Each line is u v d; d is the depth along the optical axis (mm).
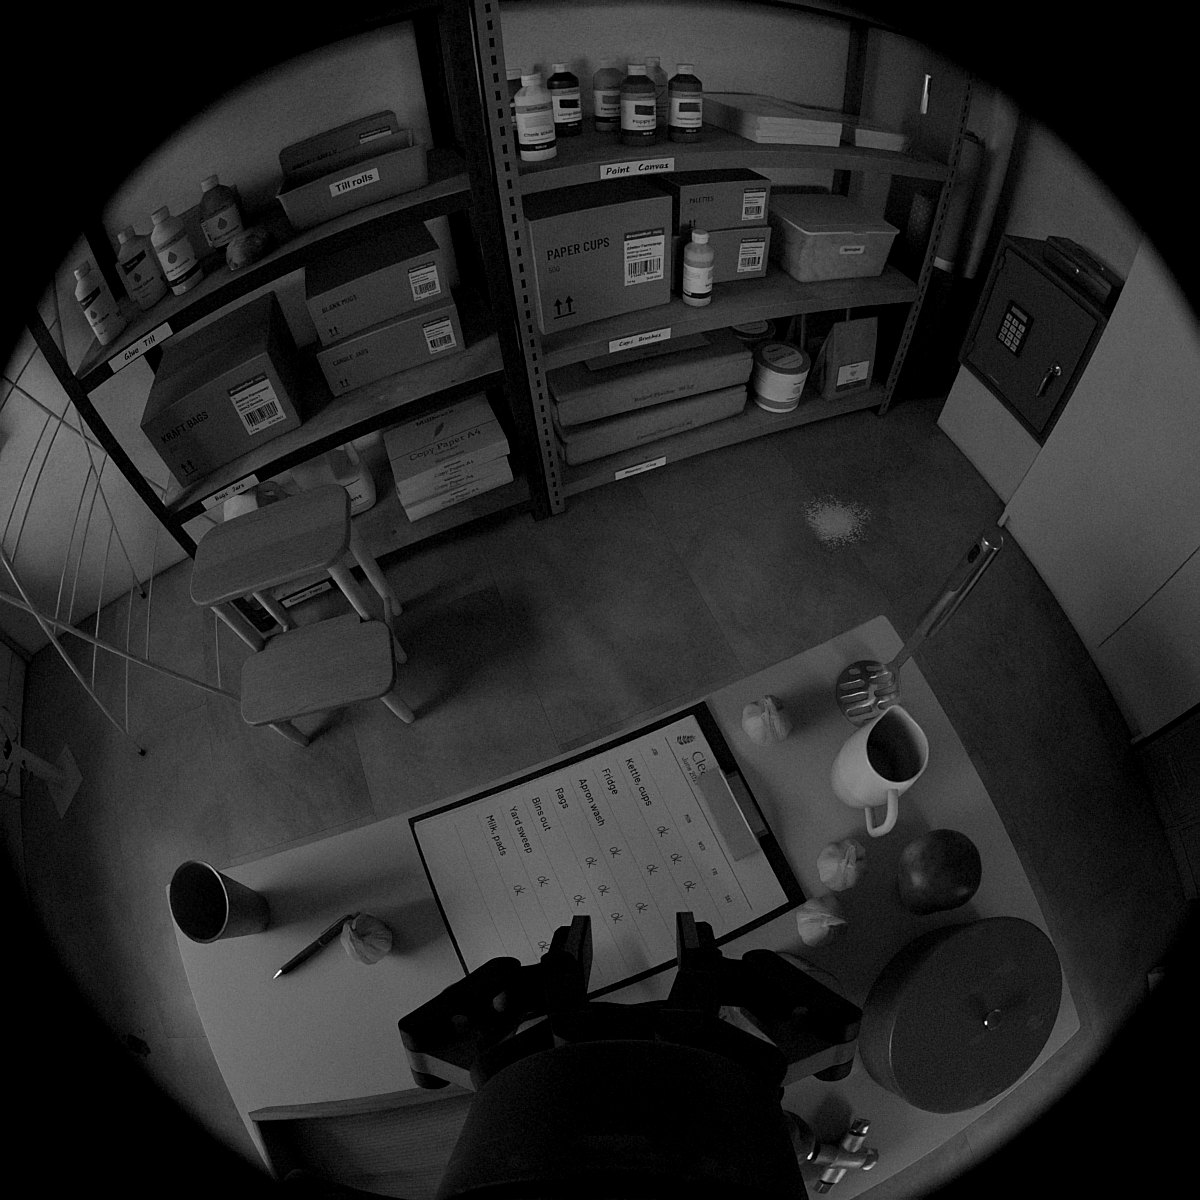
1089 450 1128
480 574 1578
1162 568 990
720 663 1433
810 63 1012
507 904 507
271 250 775
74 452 1108
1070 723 1289
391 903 510
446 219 1203
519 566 1586
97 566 1456
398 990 465
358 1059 423
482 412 1524
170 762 1321
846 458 1750
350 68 726
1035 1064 364
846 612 1487
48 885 1073
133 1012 925
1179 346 697
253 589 1020
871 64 1014
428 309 1117
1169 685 1033
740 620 1487
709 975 159
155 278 727
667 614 1502
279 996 450
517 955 483
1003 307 1282
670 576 1555
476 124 696
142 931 1064
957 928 408
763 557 1575
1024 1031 330
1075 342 1088
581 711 1387
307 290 997
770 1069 113
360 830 546
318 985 461
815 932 454
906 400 1899
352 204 799
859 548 1583
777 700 564
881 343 1847
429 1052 130
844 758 512
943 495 1677
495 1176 60
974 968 374
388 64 759
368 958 454
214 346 1007
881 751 563
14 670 1373
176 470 1042
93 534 1357
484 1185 59
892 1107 377
